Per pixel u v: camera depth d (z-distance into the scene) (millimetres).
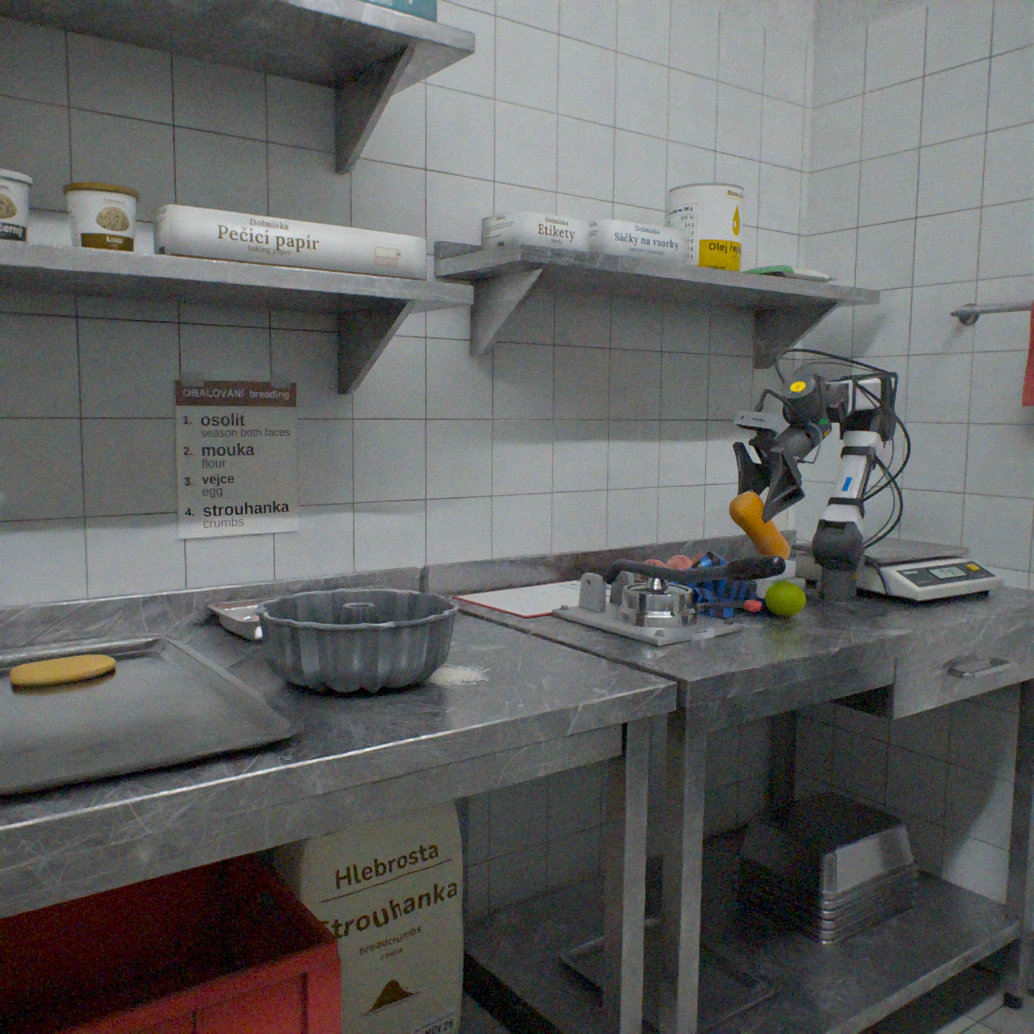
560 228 1749
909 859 2048
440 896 1529
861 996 1736
